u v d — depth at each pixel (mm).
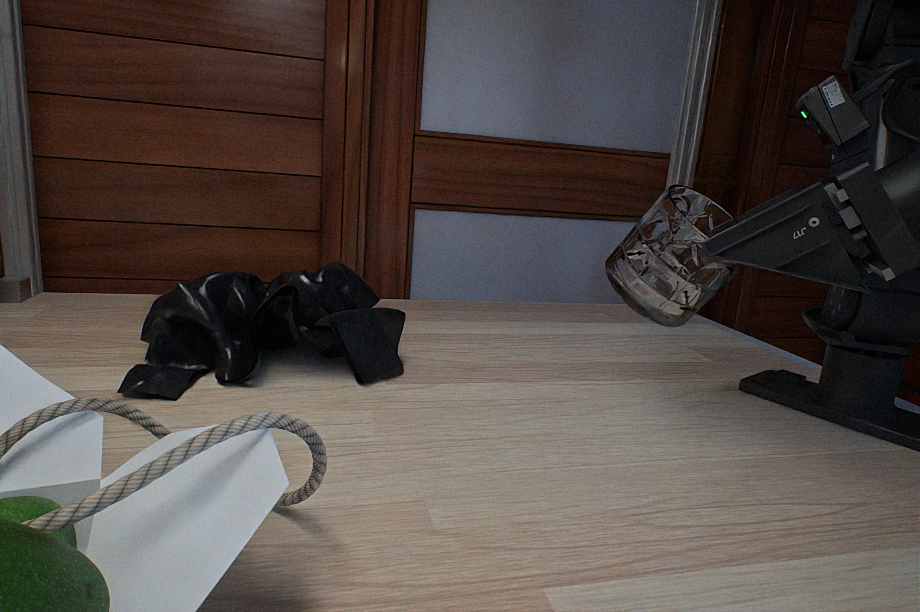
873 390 525
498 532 337
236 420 251
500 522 346
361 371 536
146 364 502
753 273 1185
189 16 855
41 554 168
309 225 964
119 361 549
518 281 1117
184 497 246
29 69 824
